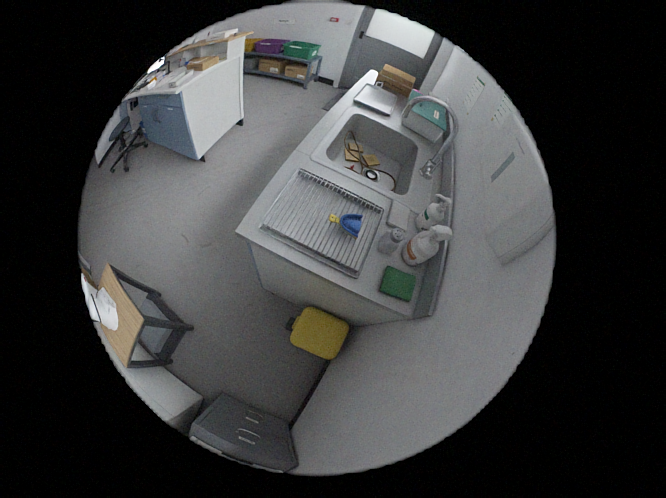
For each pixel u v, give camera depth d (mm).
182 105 1095
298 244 663
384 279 652
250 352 1297
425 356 478
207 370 1182
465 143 768
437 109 966
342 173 791
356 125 1030
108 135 1383
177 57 1163
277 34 1920
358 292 641
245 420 850
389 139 1019
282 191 720
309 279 743
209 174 1744
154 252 1416
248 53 2049
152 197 1577
